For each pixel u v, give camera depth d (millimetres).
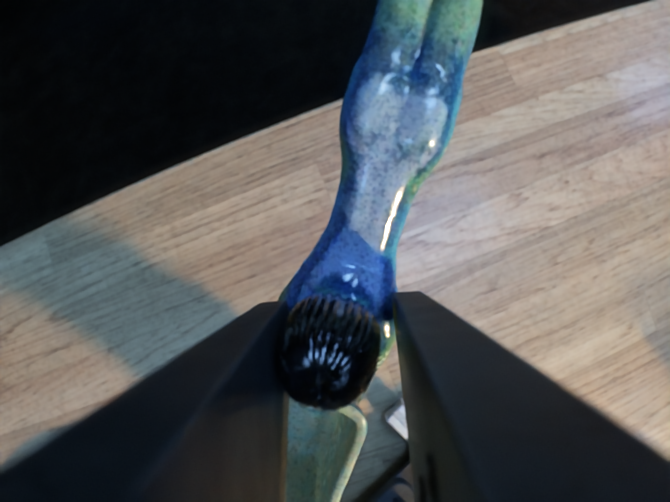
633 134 359
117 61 1231
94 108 1221
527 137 361
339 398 78
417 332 68
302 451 131
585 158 358
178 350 356
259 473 65
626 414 339
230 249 361
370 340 82
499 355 54
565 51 367
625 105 361
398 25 86
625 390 340
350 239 101
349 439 107
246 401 63
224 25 1228
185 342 356
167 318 358
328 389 77
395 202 97
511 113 364
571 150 359
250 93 1207
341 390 77
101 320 360
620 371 342
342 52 1209
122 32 1240
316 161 365
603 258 351
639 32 367
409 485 309
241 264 360
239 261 360
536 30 1198
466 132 363
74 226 368
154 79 1221
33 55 1247
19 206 1204
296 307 88
